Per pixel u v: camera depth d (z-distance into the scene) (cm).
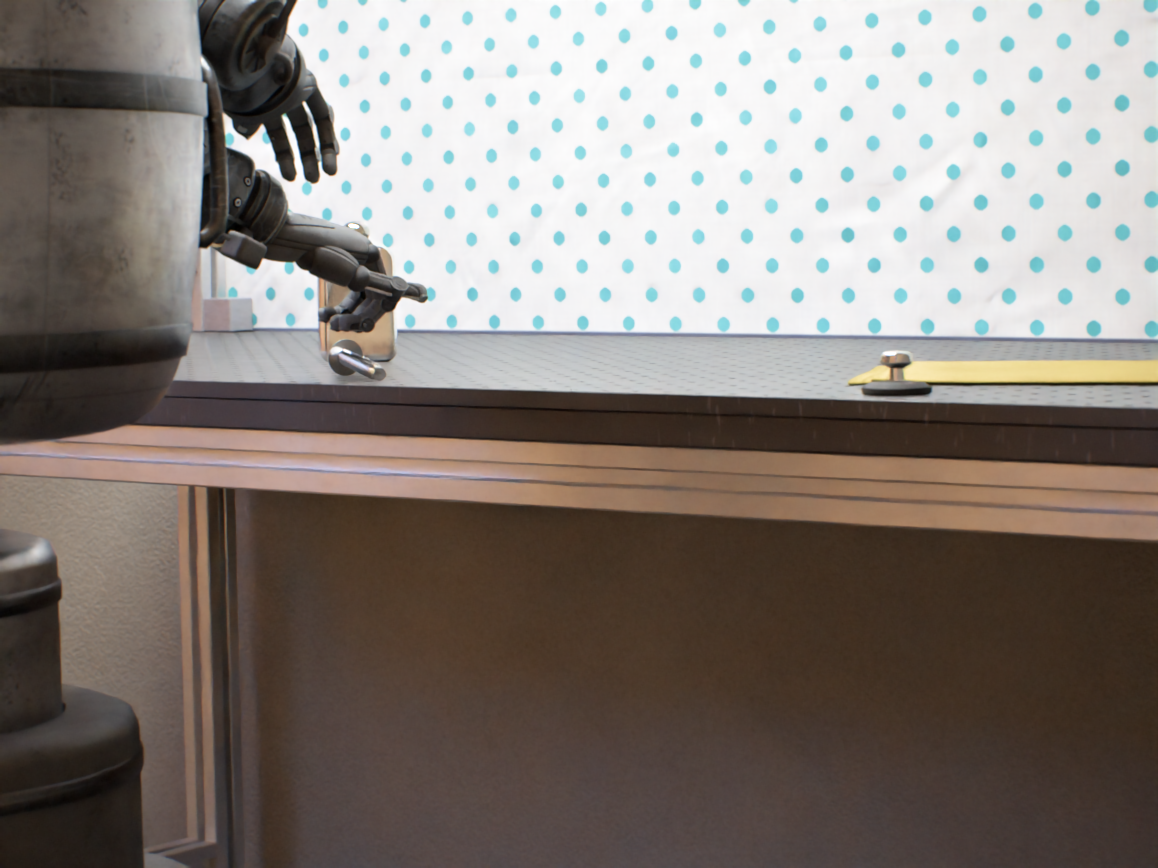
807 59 261.3
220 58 173.5
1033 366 198.8
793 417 175.8
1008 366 199.4
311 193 298.7
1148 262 242.5
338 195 296.5
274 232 197.4
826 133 260.7
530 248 282.0
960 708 261.6
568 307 279.7
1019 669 257.6
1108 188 244.2
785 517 177.7
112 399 156.1
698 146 269.2
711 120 268.1
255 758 316.5
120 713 163.9
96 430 158.5
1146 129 241.7
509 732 294.2
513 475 191.7
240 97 180.1
